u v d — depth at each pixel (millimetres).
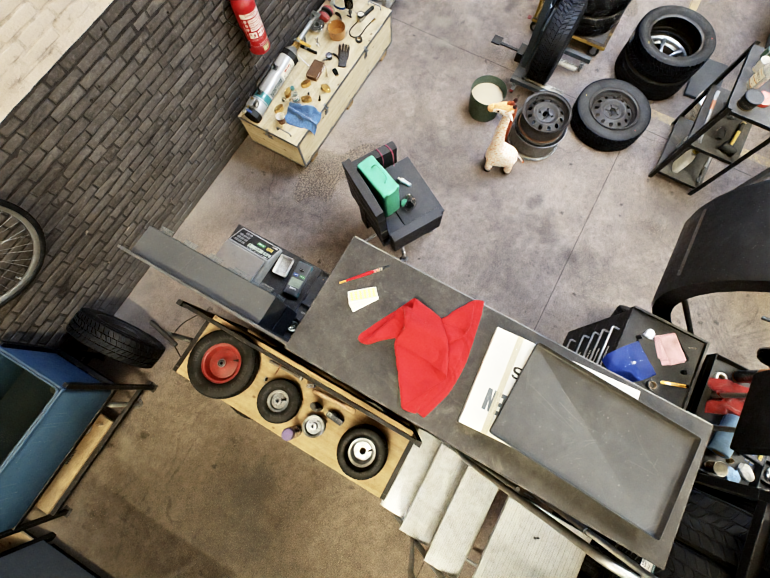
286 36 3334
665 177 3380
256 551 2702
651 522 1060
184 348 3046
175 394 2962
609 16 3379
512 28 3779
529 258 3209
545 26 3138
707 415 2091
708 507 1606
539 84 3511
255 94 3011
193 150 3022
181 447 2869
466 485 2121
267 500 2779
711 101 3026
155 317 3107
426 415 1155
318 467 2830
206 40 2656
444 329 1196
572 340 2653
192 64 2648
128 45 2222
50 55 1920
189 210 3298
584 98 3364
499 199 3340
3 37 1737
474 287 3151
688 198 3331
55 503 2646
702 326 3063
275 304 1544
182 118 2788
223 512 2762
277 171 3418
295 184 3386
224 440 2879
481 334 1213
